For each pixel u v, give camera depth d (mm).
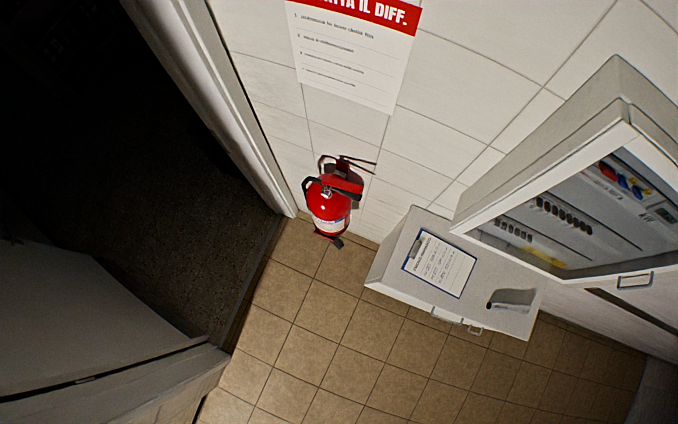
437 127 582
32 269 920
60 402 510
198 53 533
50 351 624
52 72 1694
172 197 1980
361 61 493
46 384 520
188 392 1217
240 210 1963
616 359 1695
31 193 1984
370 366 1741
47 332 687
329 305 1829
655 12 163
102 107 2177
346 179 1075
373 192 1093
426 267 972
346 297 1841
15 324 575
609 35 229
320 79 592
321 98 662
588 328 1660
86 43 2097
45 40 1508
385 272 972
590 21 231
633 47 219
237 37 551
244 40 554
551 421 1607
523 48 323
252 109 856
